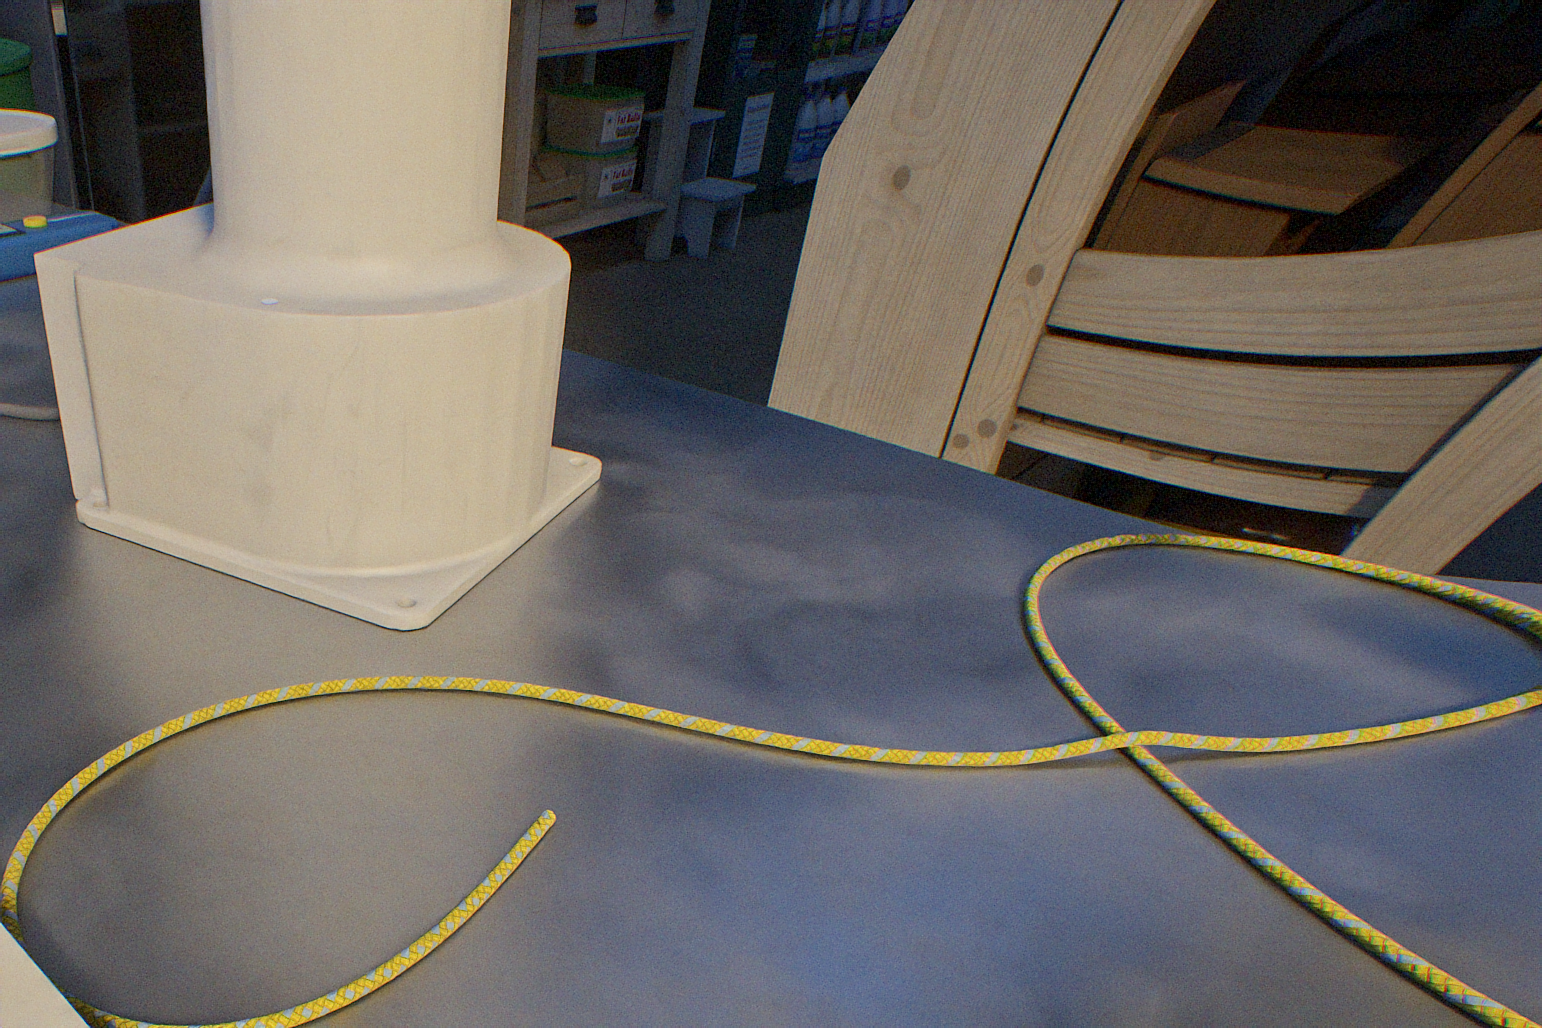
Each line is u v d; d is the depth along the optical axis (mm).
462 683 282
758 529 355
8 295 554
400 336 281
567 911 223
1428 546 1193
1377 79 1440
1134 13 1172
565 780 256
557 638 304
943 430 1444
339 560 319
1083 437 1364
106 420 329
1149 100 1193
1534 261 1113
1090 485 2214
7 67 1410
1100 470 2216
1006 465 1647
